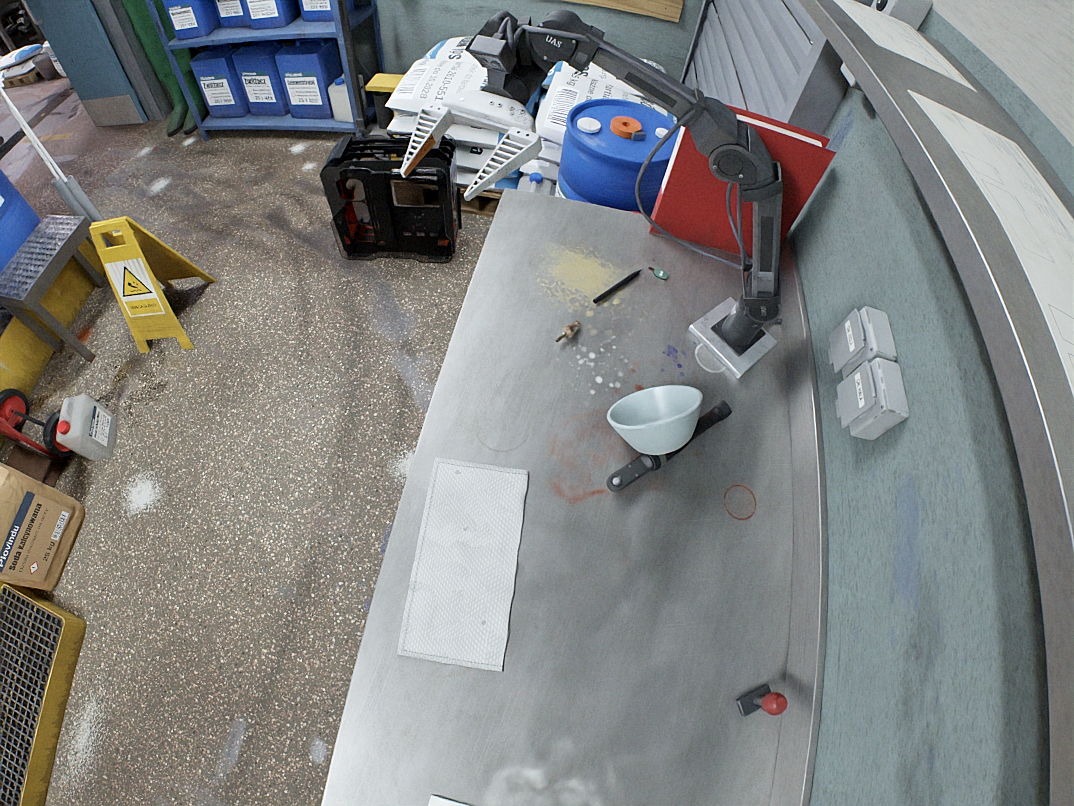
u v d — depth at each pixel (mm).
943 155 250
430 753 551
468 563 676
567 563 686
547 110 1705
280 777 1144
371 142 1709
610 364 846
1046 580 133
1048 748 212
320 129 2404
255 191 2284
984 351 395
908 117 271
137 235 1490
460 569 670
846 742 450
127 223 1378
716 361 864
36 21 1811
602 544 701
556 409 799
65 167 2463
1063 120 277
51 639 1126
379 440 1688
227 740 1174
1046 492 143
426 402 1768
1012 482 333
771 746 563
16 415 1505
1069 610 118
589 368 839
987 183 242
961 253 217
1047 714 225
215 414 1688
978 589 343
